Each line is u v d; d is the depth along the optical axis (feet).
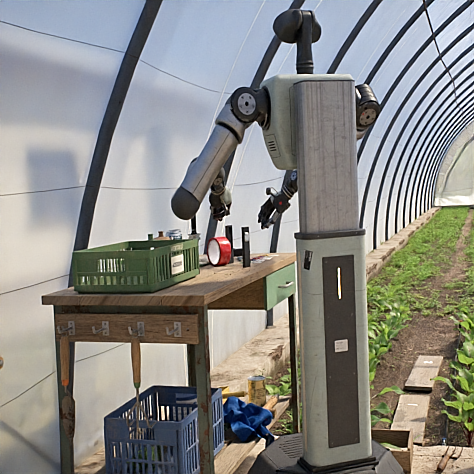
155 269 7.483
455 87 47.955
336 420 7.710
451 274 32.206
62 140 8.960
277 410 10.325
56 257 9.633
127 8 9.074
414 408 13.645
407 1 21.417
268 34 13.886
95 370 11.160
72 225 9.833
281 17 8.173
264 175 17.778
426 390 15.208
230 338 17.160
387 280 30.970
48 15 7.713
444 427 12.721
